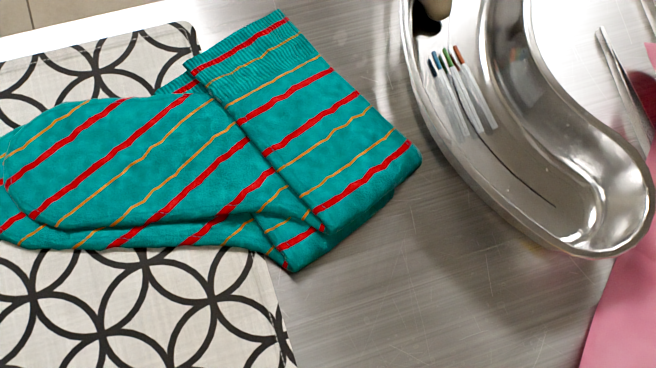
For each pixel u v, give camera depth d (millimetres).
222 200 371
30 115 391
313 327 372
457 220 399
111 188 371
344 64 424
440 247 393
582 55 442
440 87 424
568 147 403
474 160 411
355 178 377
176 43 414
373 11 438
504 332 381
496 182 407
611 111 431
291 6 434
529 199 406
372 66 425
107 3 1441
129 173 375
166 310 364
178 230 372
